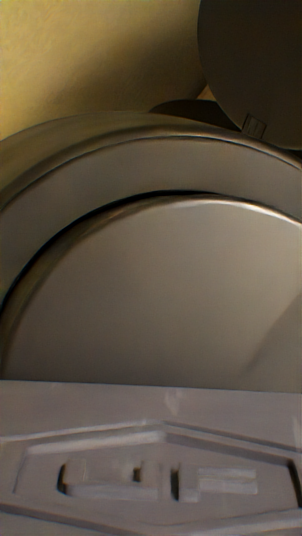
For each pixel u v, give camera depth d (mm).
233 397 195
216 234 240
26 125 546
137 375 239
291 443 176
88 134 270
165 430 177
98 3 512
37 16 494
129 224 238
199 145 263
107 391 195
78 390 195
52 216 258
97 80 554
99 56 541
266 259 242
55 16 501
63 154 262
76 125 295
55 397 190
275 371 243
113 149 260
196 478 160
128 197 261
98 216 253
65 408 185
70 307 236
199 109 543
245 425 182
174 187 262
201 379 240
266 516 149
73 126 294
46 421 179
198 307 240
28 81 522
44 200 258
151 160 261
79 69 539
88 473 163
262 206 242
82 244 236
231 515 153
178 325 239
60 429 176
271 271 242
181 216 239
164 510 153
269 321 242
